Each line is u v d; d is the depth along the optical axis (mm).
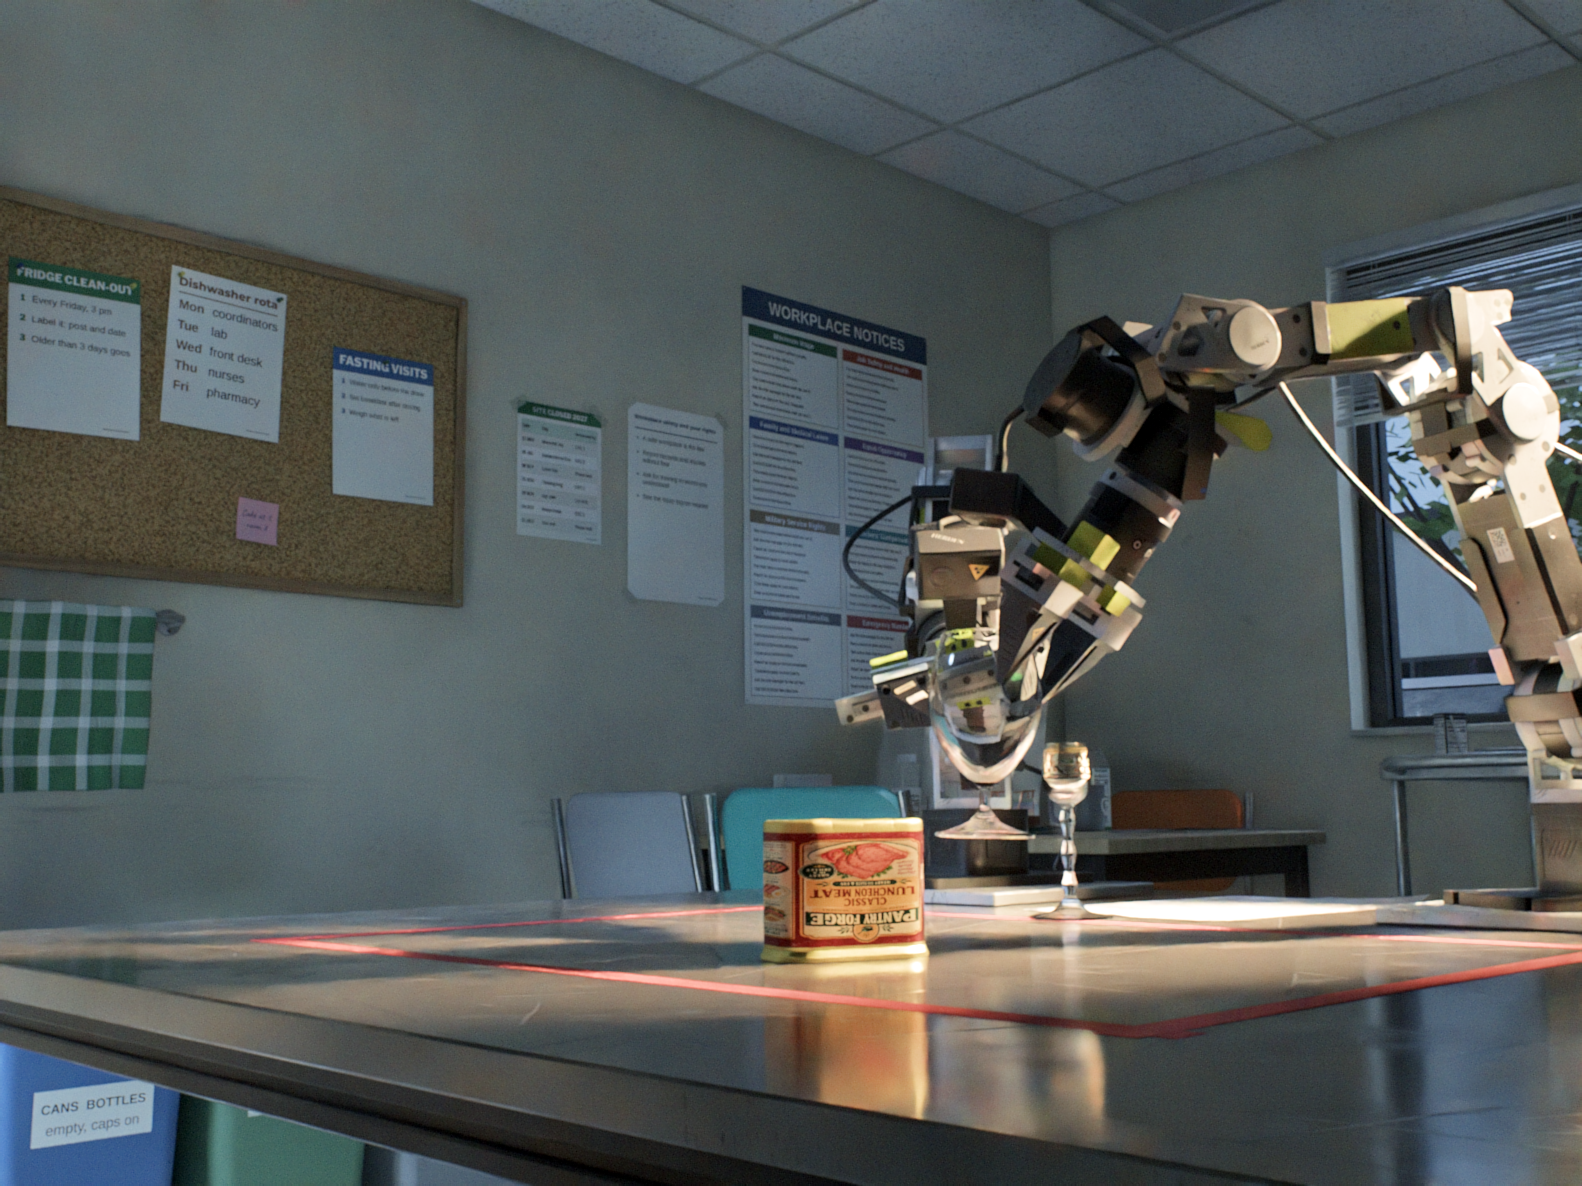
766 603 3814
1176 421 1111
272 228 3029
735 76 3748
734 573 3755
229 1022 806
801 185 4052
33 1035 1016
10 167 2706
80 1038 980
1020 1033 663
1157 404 1099
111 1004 910
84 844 2675
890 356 4218
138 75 2878
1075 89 3838
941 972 910
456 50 3363
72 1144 2331
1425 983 825
